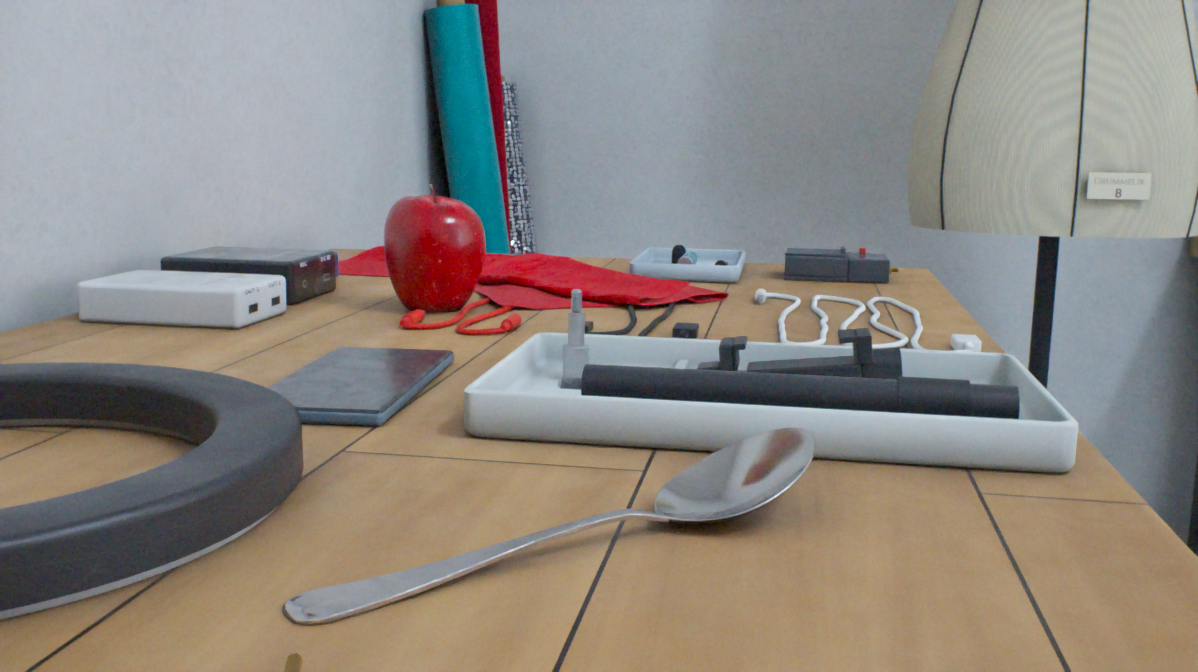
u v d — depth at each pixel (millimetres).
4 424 508
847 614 325
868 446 470
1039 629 317
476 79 1598
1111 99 1282
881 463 473
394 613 321
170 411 488
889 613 326
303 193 1239
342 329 763
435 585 336
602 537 383
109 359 656
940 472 462
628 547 374
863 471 461
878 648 304
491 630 311
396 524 392
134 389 498
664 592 338
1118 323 1739
